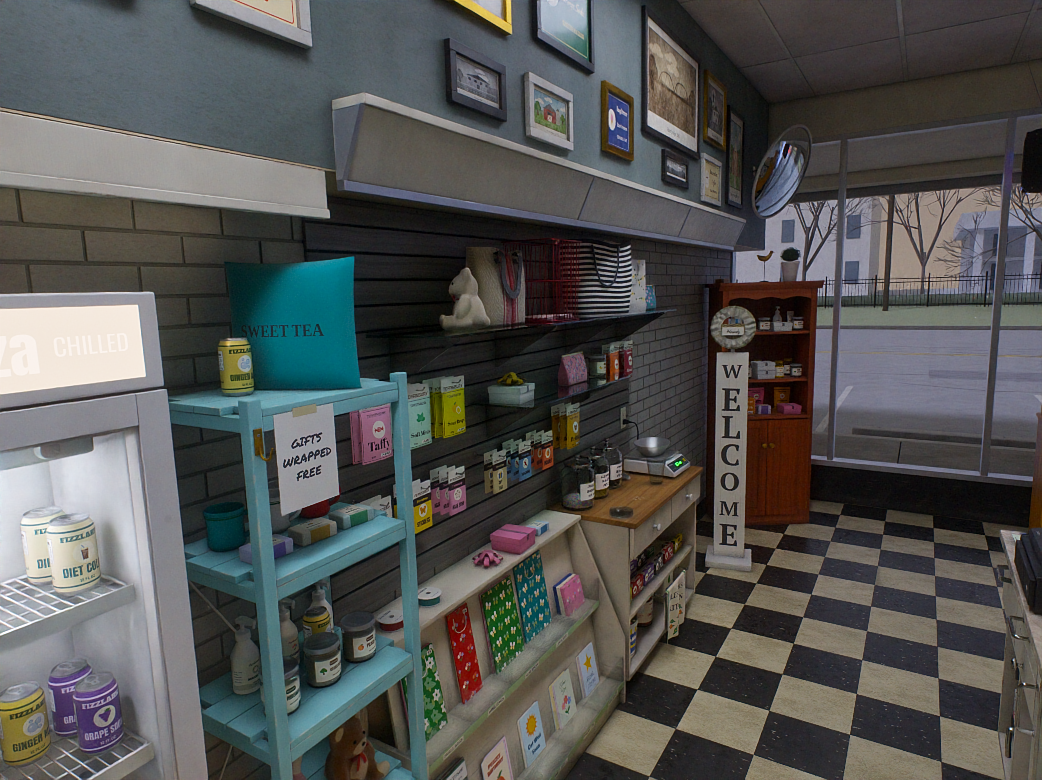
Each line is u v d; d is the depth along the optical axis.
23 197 1.198
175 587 1.077
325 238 1.786
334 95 1.453
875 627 3.420
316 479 1.353
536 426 2.835
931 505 5.032
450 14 1.781
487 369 2.490
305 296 1.413
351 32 1.485
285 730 1.318
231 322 1.484
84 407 0.945
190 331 1.485
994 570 4.049
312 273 1.418
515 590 2.505
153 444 1.033
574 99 2.417
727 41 3.866
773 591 3.849
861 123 4.925
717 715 2.754
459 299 2.012
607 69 2.645
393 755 1.908
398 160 1.567
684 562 3.680
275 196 1.336
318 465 1.356
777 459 4.825
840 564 4.193
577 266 2.793
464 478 2.208
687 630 3.439
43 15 0.975
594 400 3.357
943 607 3.610
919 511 5.080
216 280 1.531
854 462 5.282
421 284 2.137
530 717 2.394
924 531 4.704
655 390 4.133
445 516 2.314
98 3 1.038
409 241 2.076
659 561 3.321
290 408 1.289
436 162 1.676
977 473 4.895
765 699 2.852
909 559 4.240
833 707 2.787
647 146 3.059
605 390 3.441
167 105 1.139
